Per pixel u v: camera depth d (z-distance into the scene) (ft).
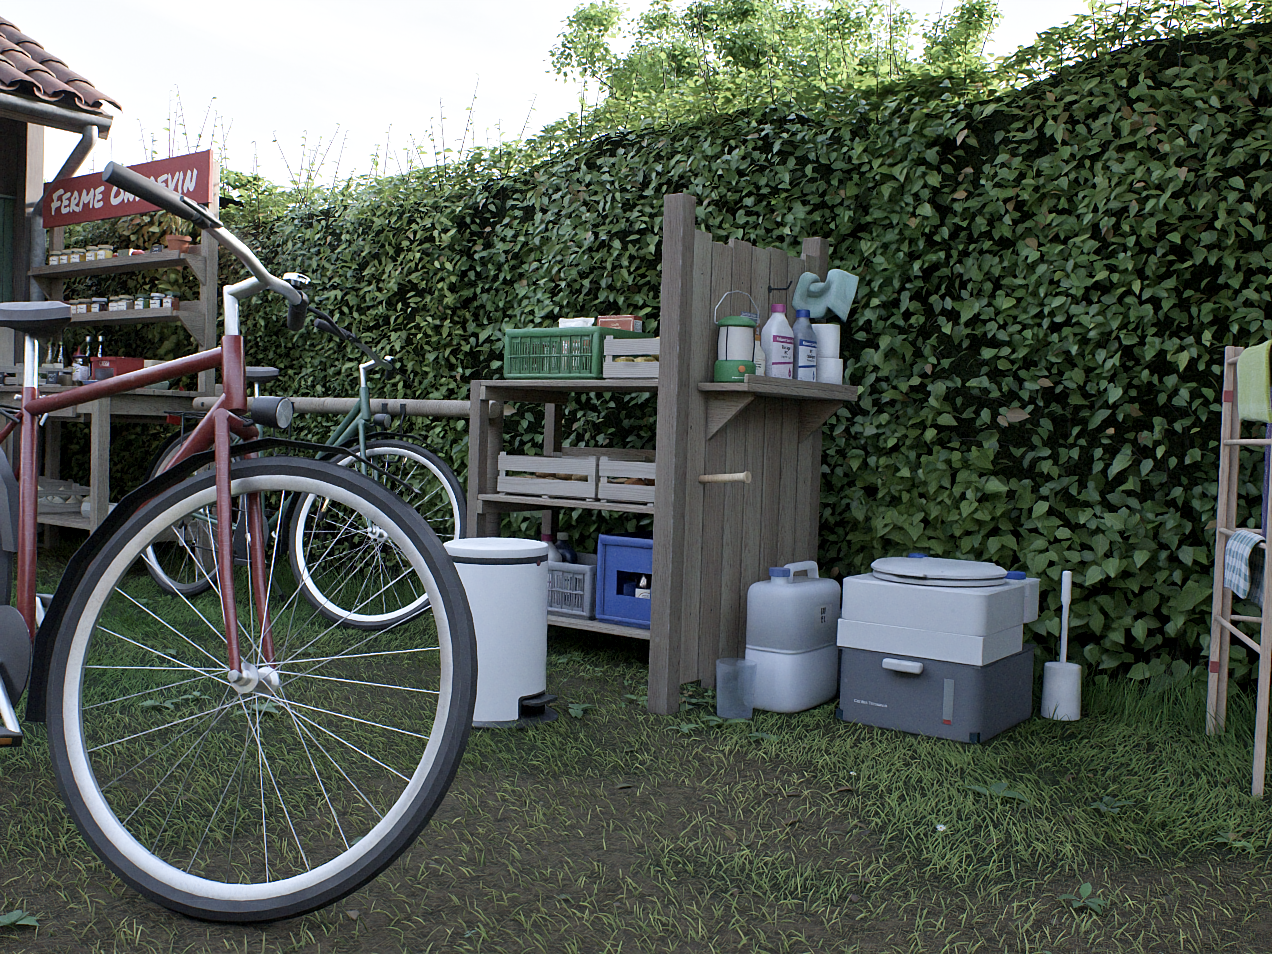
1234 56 10.978
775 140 13.405
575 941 5.396
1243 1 11.703
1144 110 10.829
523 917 5.661
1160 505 11.021
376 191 17.636
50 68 20.488
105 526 6.130
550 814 7.322
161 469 16.287
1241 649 10.640
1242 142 10.298
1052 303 11.285
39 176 21.068
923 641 9.542
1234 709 10.125
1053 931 5.768
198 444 6.273
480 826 7.056
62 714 5.920
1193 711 10.143
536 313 15.012
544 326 14.805
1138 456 11.347
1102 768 8.701
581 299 14.632
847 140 12.714
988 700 9.426
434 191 16.672
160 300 18.383
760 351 10.385
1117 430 11.445
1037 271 11.505
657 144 14.359
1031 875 6.520
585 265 14.310
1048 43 11.882
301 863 6.357
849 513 12.670
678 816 7.363
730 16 75.496
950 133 12.165
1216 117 10.389
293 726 9.106
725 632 10.698
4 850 6.216
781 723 9.851
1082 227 11.182
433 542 5.780
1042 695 10.417
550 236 15.126
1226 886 6.422
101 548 6.221
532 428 15.823
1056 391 11.488
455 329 16.260
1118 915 5.986
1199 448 10.914
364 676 10.994
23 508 7.106
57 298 20.671
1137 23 11.307
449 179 17.012
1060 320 11.322
